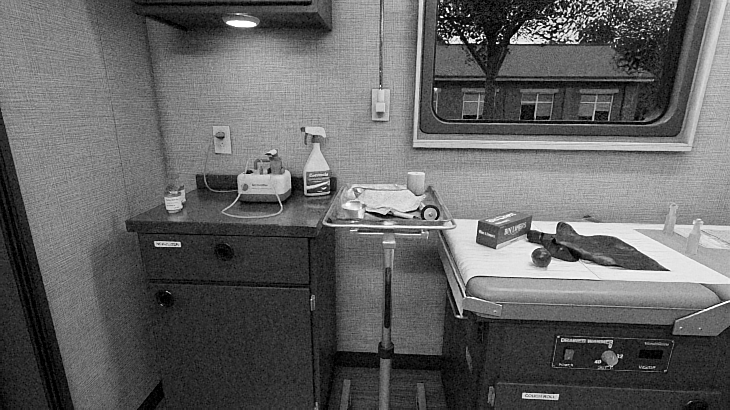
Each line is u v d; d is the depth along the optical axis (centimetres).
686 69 137.1
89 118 117.3
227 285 120.7
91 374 120.5
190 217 118.3
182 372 130.4
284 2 110.4
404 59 142.3
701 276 97.9
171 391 132.8
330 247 149.9
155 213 122.1
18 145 94.8
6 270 92.0
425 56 140.8
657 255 111.5
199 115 152.2
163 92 150.5
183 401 133.7
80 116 113.8
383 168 153.9
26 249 96.3
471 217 148.0
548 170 150.4
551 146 143.6
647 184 149.8
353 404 157.6
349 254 164.9
